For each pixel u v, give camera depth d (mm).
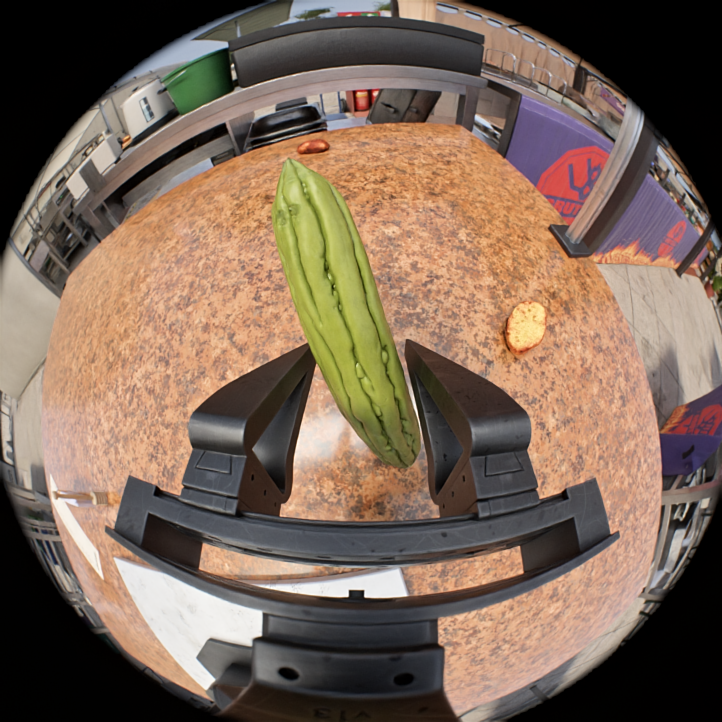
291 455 104
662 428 750
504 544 58
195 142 579
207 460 64
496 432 64
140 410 236
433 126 411
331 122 795
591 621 107
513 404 70
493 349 241
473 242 284
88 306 305
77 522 174
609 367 228
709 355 848
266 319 261
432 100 491
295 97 351
